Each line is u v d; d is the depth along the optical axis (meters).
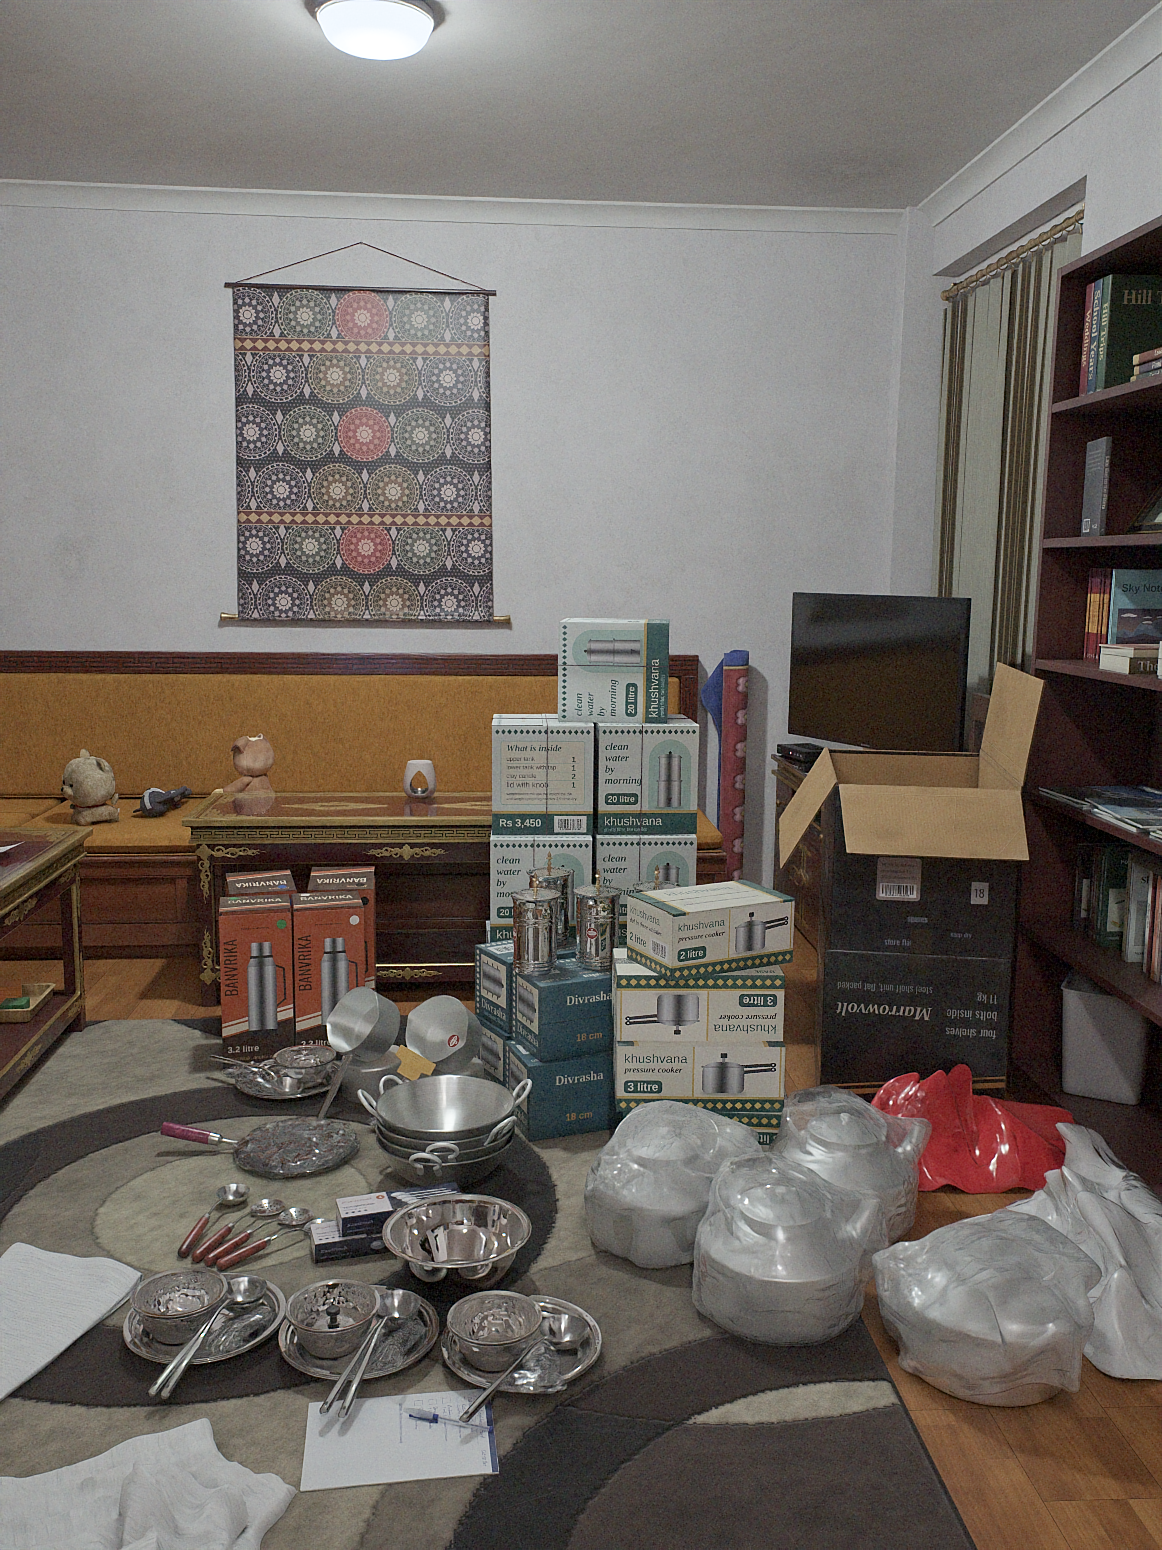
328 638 5.349
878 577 5.475
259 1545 1.894
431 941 4.508
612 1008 3.167
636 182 4.855
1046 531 3.336
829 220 5.218
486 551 5.321
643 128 4.263
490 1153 2.898
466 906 4.728
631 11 3.378
